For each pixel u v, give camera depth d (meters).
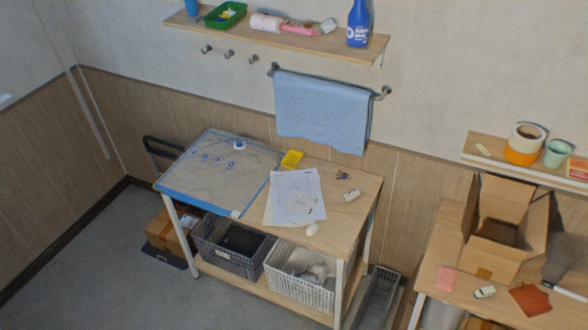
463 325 1.943
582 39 1.147
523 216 1.529
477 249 1.376
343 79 1.585
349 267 2.076
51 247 2.485
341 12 1.414
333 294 1.858
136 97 2.256
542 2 1.134
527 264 1.488
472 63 1.326
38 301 2.309
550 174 1.305
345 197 1.713
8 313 2.265
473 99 1.402
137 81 2.155
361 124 1.557
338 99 1.535
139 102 2.273
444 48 1.335
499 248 1.312
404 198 1.841
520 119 1.374
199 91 1.998
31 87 2.107
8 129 2.058
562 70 1.221
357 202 1.712
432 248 1.557
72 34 2.156
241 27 1.481
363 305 2.115
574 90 1.241
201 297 2.279
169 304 2.258
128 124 2.467
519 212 1.532
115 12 1.907
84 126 2.461
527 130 1.346
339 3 1.397
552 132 1.353
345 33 1.410
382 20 1.368
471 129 1.478
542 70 1.246
